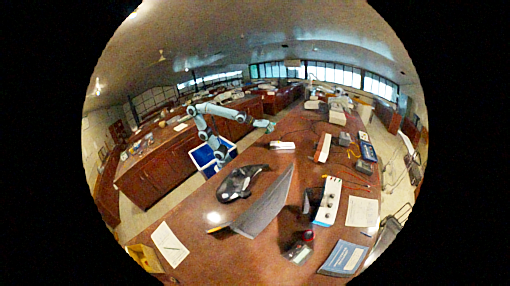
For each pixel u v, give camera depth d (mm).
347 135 811
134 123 5804
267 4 912
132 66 1187
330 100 1598
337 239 248
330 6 484
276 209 415
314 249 253
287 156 848
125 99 3678
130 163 865
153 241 207
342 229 284
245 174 652
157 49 1405
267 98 3611
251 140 2667
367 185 421
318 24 1398
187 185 1630
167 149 1355
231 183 594
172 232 333
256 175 728
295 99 5114
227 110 788
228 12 1099
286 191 405
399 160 892
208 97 3910
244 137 2815
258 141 1069
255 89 3899
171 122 1978
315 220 357
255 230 324
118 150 1853
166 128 1770
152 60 1835
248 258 273
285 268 200
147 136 1585
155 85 6398
